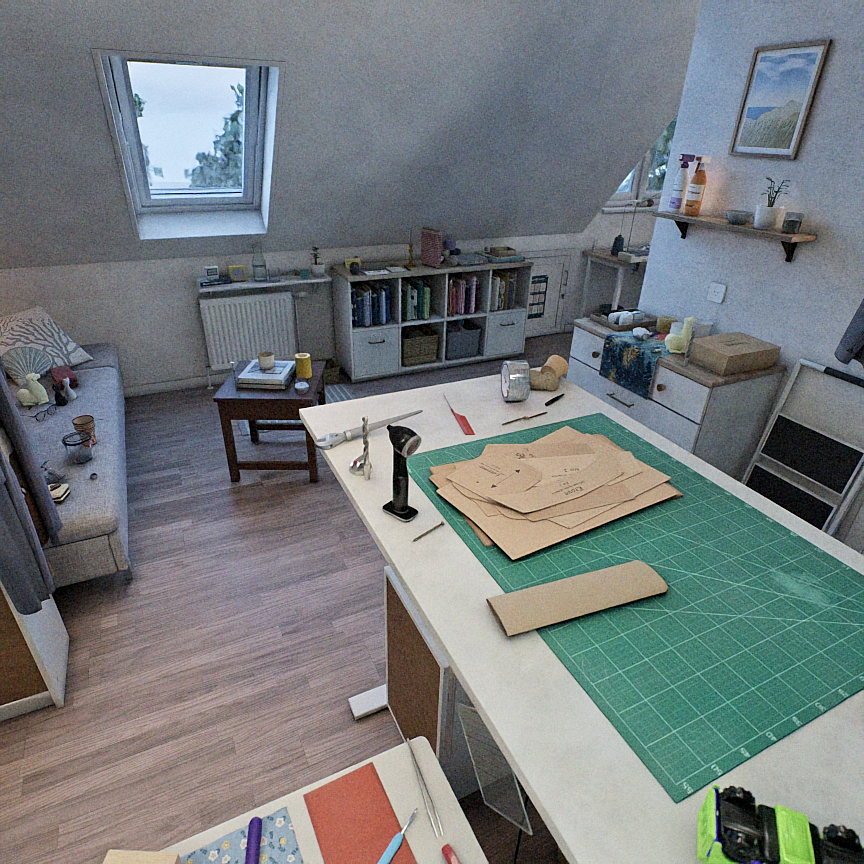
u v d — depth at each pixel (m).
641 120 3.790
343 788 0.838
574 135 3.720
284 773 1.673
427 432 1.412
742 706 0.759
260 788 1.634
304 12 2.451
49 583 1.608
